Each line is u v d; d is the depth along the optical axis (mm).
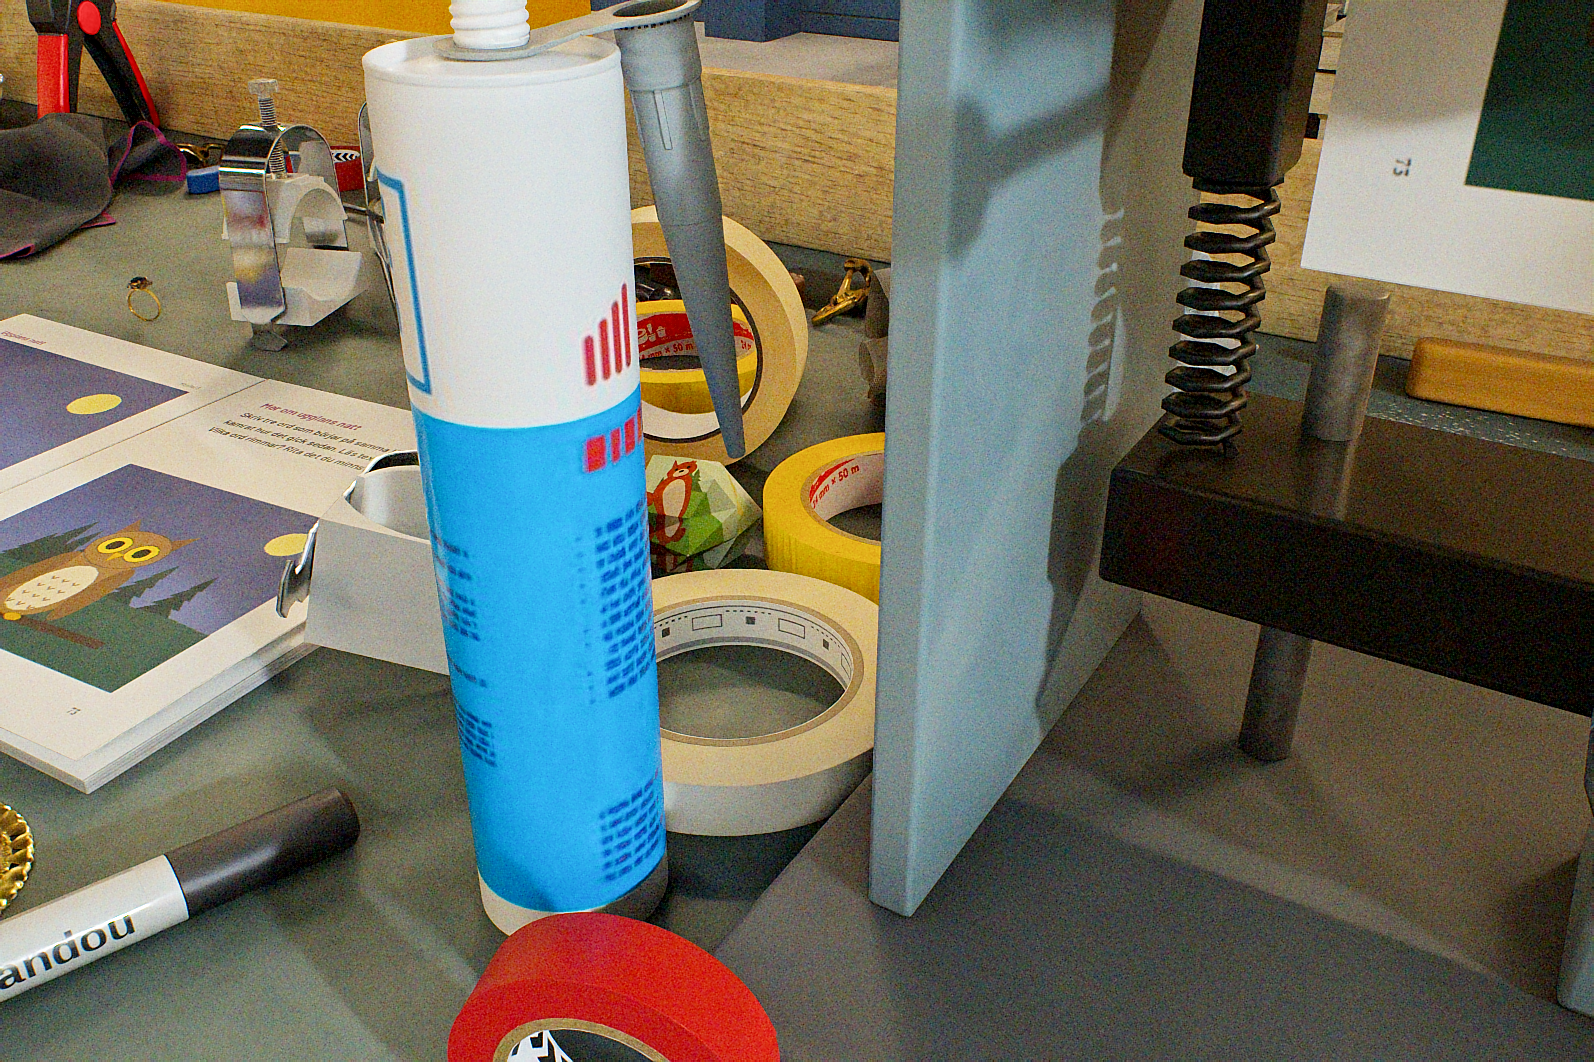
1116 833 346
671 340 705
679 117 283
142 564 504
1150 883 330
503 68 260
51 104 1041
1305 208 699
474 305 269
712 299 307
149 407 639
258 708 443
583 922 273
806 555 490
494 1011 269
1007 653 330
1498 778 365
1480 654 285
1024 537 318
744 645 475
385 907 365
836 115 818
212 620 467
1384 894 327
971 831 342
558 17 3185
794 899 326
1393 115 268
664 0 284
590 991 259
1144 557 317
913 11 227
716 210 297
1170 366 391
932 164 237
